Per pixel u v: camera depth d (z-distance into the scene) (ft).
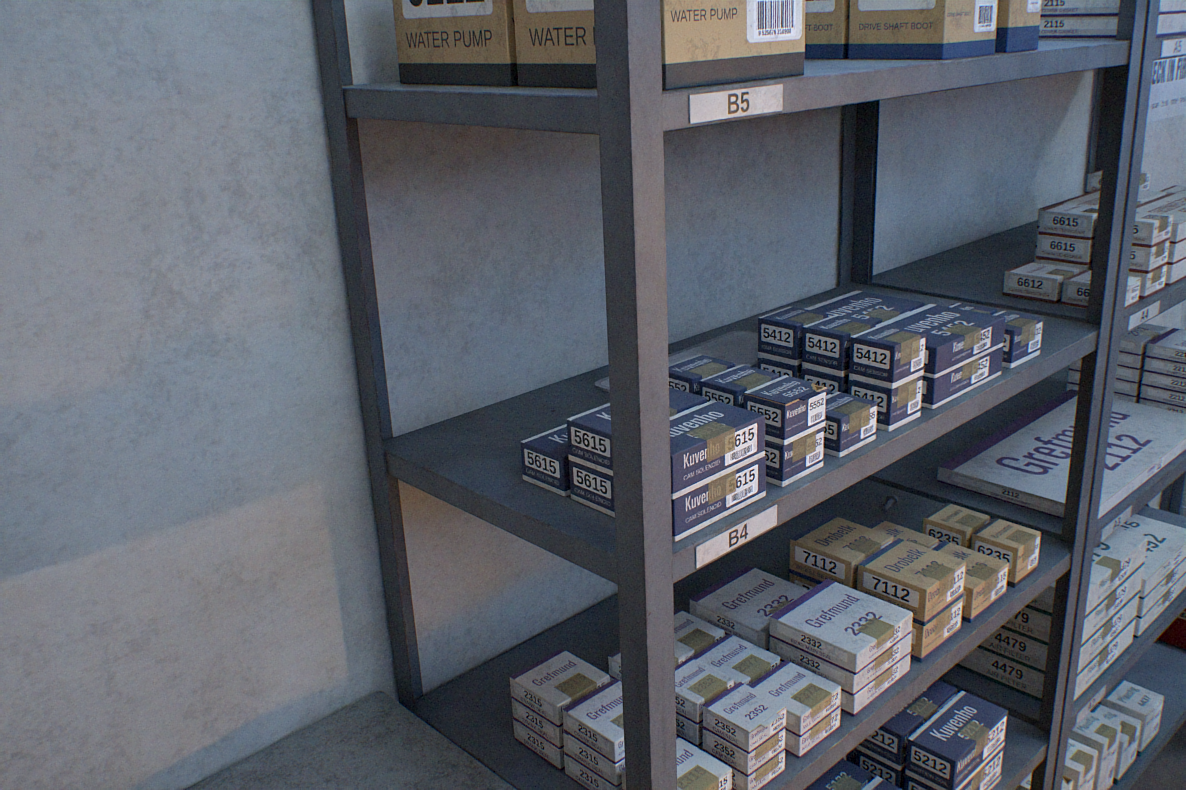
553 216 4.527
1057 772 6.068
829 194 5.864
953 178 6.752
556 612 5.076
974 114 6.764
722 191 5.242
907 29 3.753
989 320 4.420
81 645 3.512
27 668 3.404
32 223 3.133
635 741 3.330
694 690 4.015
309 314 3.834
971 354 4.314
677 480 3.182
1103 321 5.060
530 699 4.082
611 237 2.812
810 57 4.066
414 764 3.932
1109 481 6.016
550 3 3.014
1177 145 9.328
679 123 2.792
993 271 6.236
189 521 3.686
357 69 3.753
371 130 3.844
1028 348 4.678
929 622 4.594
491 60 3.257
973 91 6.695
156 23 3.251
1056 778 6.080
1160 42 4.864
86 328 3.307
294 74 3.596
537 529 3.435
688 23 2.798
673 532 3.231
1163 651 8.654
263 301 3.700
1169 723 7.795
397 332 4.112
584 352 4.829
